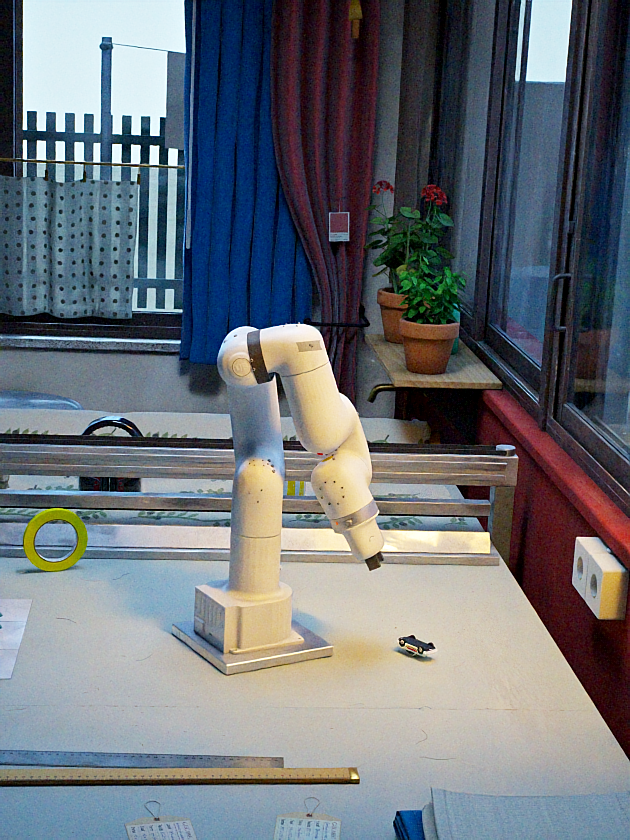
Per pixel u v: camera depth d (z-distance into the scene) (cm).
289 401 233.2
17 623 247.9
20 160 465.6
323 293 463.7
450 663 240.2
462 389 351.8
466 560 287.3
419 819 183.5
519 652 246.1
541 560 294.8
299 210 452.3
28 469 292.7
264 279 465.2
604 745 213.7
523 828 178.1
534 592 299.8
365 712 220.6
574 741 214.5
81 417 356.6
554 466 283.4
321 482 234.6
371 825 188.2
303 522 308.9
